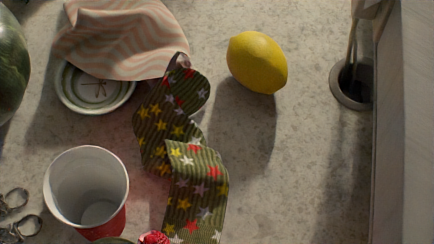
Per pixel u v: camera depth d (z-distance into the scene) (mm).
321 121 696
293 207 649
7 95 630
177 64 679
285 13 764
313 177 665
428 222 434
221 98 709
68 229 636
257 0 773
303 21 759
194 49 739
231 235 635
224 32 750
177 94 679
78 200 622
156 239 596
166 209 645
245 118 697
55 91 687
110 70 695
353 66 729
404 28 513
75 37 715
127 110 701
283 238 633
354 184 661
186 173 634
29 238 630
